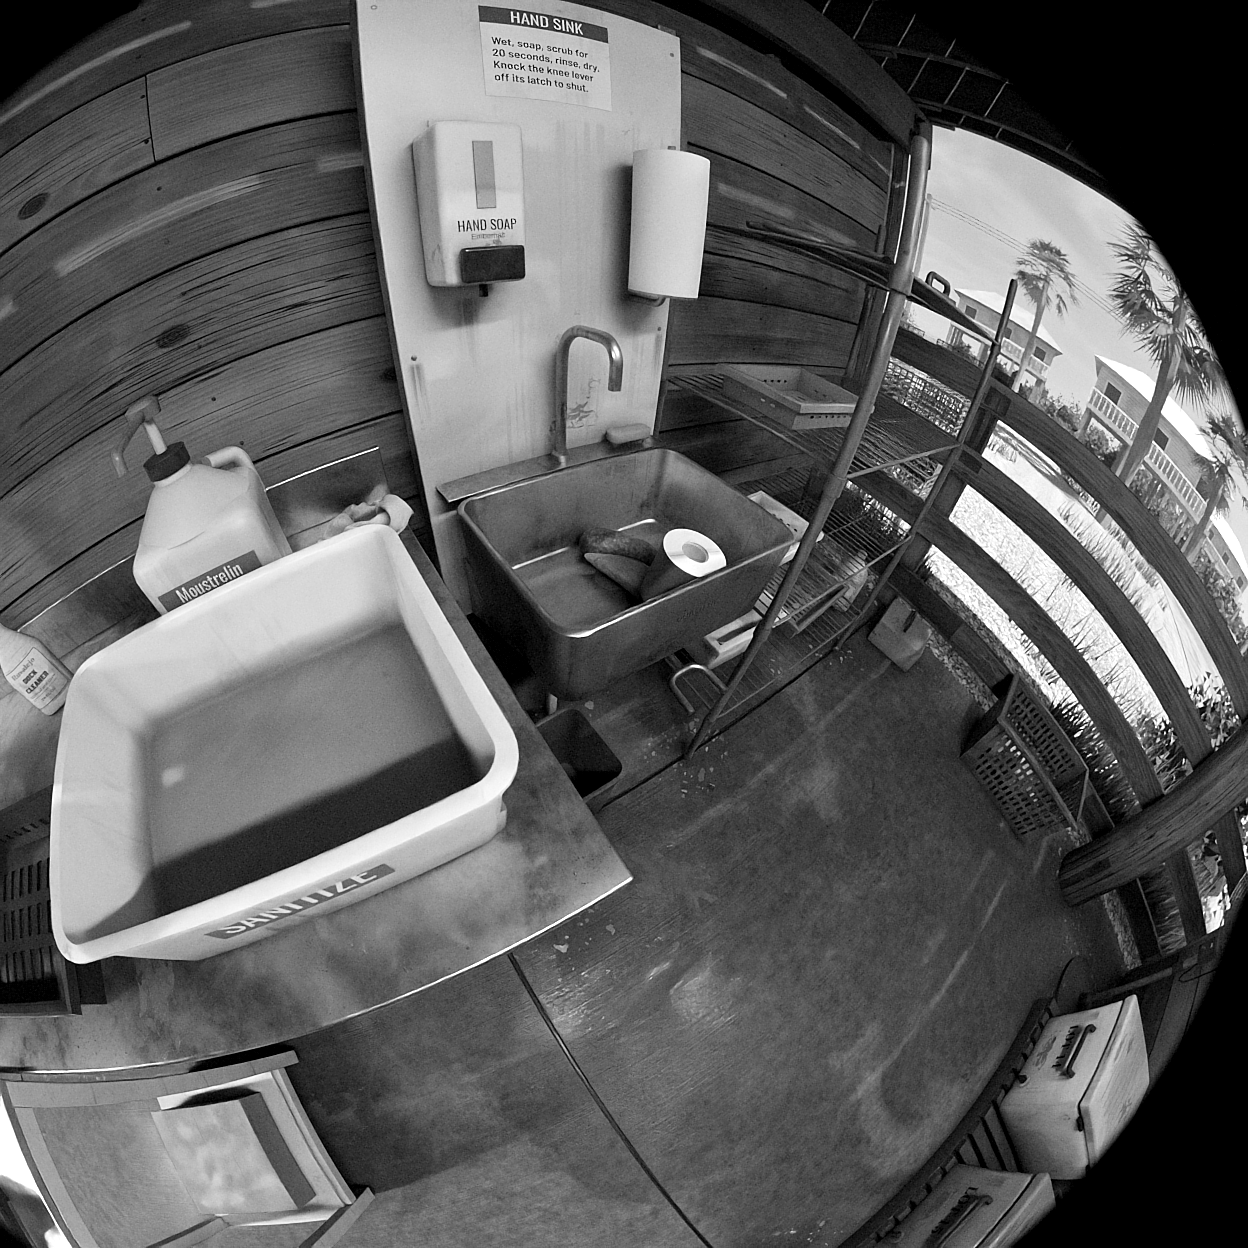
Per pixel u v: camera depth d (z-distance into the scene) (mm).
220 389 513
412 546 628
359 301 523
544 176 370
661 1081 760
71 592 490
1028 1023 477
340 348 568
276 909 257
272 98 195
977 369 801
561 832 375
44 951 252
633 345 648
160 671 377
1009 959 685
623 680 1507
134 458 501
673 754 1328
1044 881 796
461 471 700
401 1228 485
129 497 536
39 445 374
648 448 770
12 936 248
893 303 308
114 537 561
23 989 211
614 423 765
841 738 1311
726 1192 509
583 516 797
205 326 429
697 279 465
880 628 1492
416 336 498
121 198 202
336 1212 423
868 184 518
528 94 255
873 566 1671
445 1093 766
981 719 1246
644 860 1134
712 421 1066
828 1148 521
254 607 396
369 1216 501
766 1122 630
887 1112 533
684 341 832
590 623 714
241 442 593
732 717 1395
